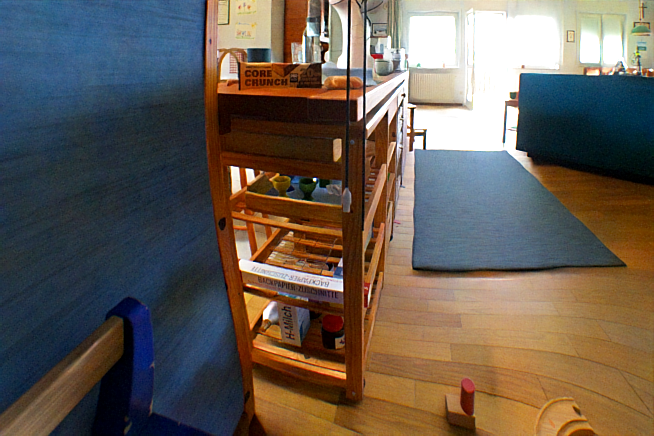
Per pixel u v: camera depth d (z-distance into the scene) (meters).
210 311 0.455
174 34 0.425
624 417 0.589
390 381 0.639
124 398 0.253
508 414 0.569
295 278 0.652
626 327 0.766
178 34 0.434
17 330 0.222
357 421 0.551
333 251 1.099
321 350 0.679
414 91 6.604
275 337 0.709
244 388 0.525
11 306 0.217
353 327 0.577
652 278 0.947
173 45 0.424
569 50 6.006
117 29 0.319
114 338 0.242
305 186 0.722
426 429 0.541
